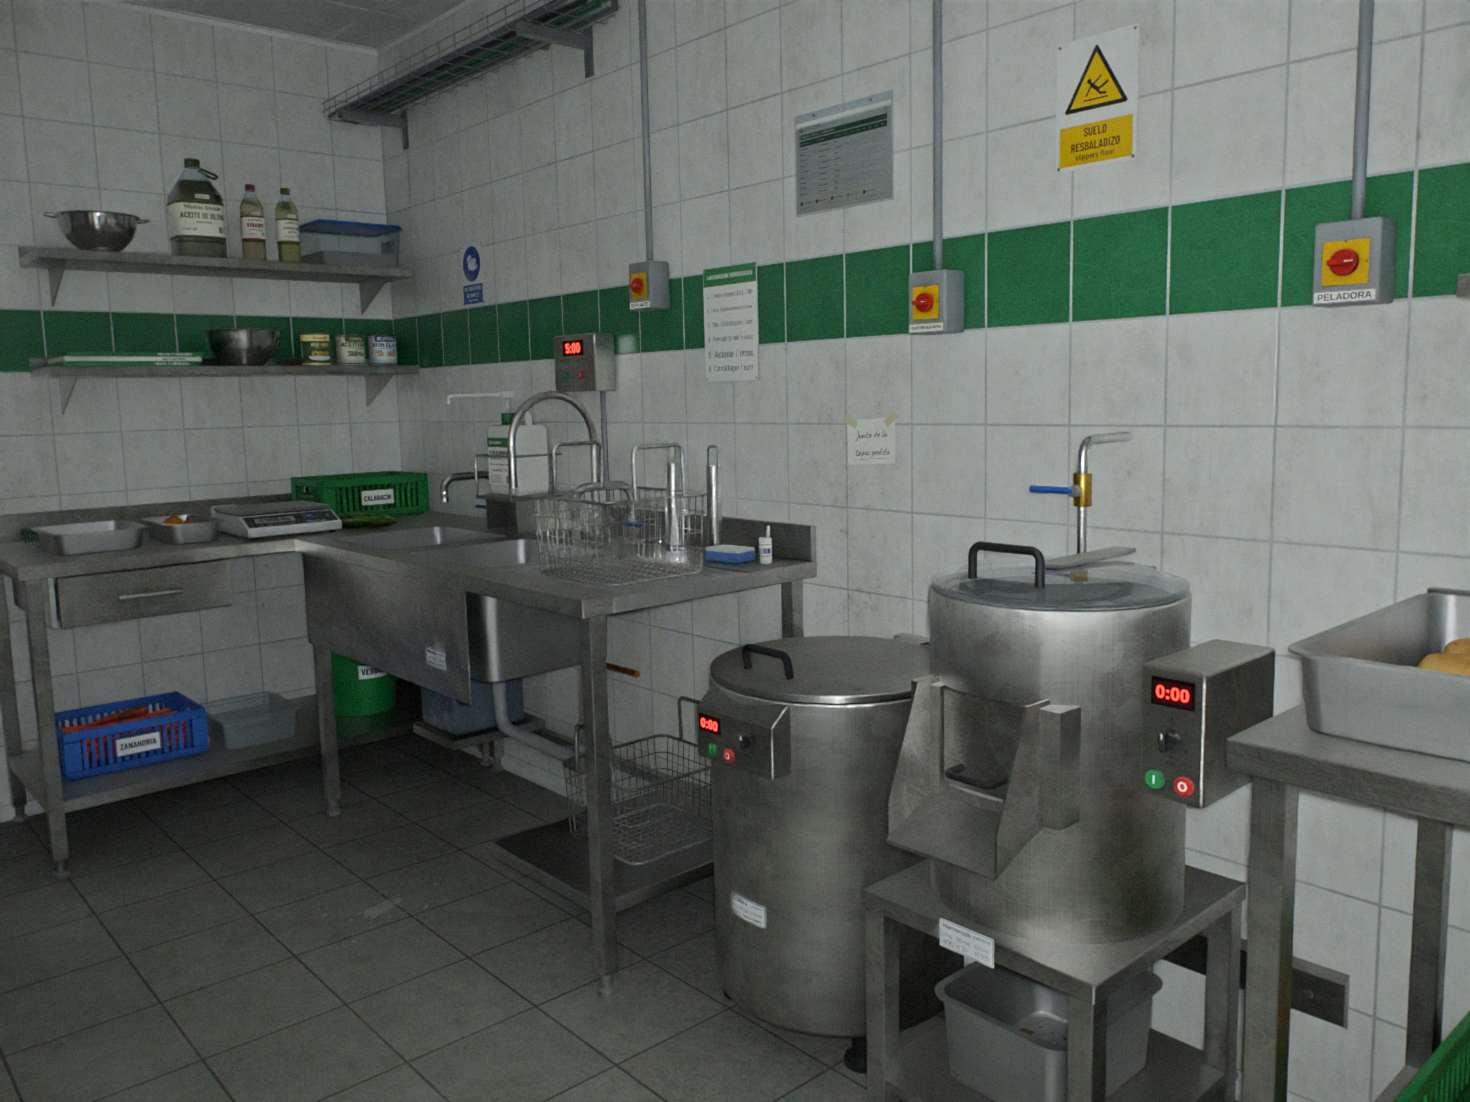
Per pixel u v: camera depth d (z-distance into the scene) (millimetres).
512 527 3694
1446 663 1472
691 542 3136
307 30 4051
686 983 2544
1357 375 1837
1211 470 2034
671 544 2780
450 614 2816
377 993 2533
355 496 4030
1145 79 2053
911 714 1732
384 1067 2251
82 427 3739
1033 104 2229
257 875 3183
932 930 1757
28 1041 2374
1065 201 2198
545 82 3481
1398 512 1812
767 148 2792
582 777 3720
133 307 3813
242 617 4129
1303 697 1952
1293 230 1888
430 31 3980
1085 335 2194
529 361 3709
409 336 4333
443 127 3979
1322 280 1792
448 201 4004
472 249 3904
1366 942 1914
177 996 2541
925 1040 1985
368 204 4324
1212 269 1996
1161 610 1630
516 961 2662
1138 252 2096
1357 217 1775
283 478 4189
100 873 3223
